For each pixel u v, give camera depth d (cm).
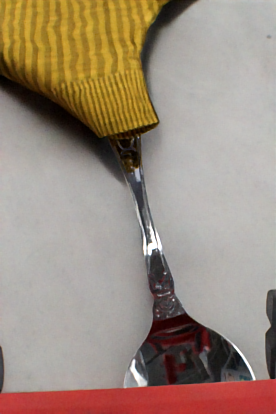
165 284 24.6
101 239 26.6
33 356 25.3
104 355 25.1
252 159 27.3
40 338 25.5
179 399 8.1
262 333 24.9
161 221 26.7
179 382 24.3
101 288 25.9
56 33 28.5
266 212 26.5
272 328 13.1
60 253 26.5
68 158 27.9
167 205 26.9
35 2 30.2
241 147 27.5
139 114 26.0
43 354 25.3
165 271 24.7
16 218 27.2
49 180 27.6
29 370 25.1
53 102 28.9
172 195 27.0
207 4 30.1
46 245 26.7
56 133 28.3
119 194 27.2
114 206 27.0
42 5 30.0
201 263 26.0
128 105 26.1
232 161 27.3
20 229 27.0
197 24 29.7
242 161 27.3
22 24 29.0
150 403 8.0
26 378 25.0
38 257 26.6
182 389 8.4
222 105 28.2
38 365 25.1
